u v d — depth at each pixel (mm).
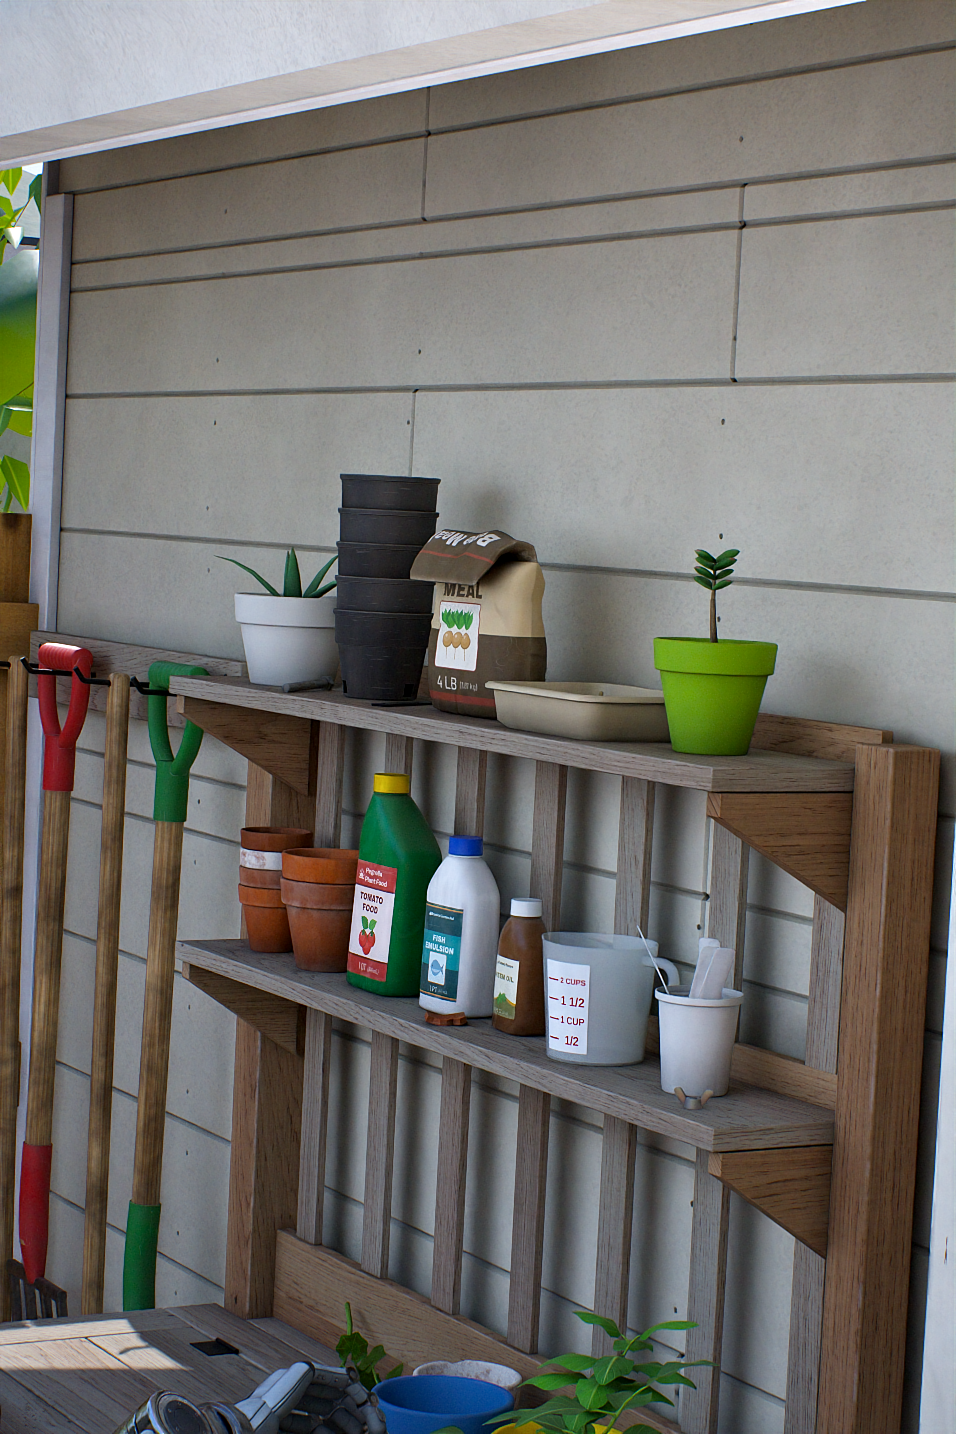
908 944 2493
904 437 2576
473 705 2883
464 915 2941
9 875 4081
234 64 1973
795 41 2716
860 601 2626
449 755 3240
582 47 1734
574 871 3022
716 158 2821
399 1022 2931
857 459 2632
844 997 2520
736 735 2570
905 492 2574
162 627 3879
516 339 3129
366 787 3401
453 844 2965
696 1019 2594
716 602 2814
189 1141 3794
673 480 2878
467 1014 2945
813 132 2692
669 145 2889
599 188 2995
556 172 3065
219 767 3730
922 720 2551
